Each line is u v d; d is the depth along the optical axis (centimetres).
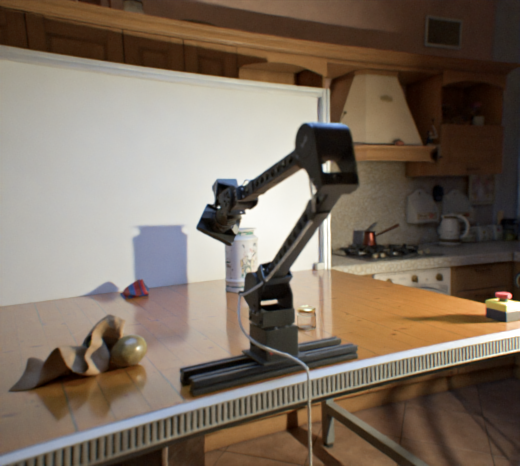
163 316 160.3
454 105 386.7
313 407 280.4
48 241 190.5
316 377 106.3
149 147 206.9
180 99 212.4
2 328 154.2
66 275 194.2
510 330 141.4
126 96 201.6
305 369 109.9
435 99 341.4
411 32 365.3
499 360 337.0
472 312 160.9
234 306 171.5
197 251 219.6
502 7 401.9
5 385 108.6
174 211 213.5
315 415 281.3
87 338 117.3
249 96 228.4
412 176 367.8
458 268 317.7
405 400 309.4
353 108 311.5
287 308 109.2
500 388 330.7
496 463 244.8
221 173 223.4
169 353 123.3
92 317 162.4
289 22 321.4
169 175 211.6
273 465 239.5
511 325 146.5
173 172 212.4
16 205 185.1
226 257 196.5
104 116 197.9
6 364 121.6
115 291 203.3
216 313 162.2
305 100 243.5
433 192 381.0
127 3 260.2
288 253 95.7
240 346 127.1
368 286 204.0
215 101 220.3
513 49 410.5
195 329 143.9
